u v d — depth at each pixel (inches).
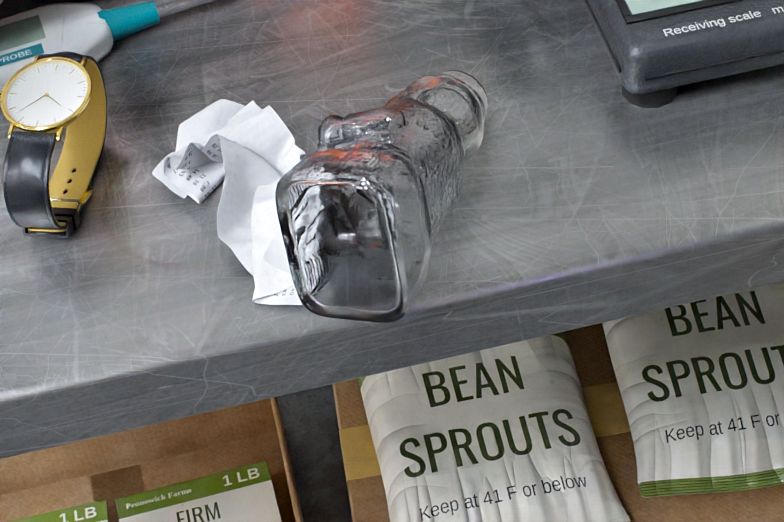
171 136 29.60
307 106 29.82
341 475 55.29
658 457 46.50
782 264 27.61
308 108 29.78
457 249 27.10
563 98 29.36
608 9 28.61
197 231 27.91
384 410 48.11
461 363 48.73
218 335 26.29
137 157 29.30
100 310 26.88
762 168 27.75
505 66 30.08
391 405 48.06
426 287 26.59
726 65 28.23
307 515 54.32
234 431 55.97
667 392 47.40
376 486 48.12
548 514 45.64
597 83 29.55
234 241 27.22
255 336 26.23
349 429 49.60
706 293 27.71
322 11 31.64
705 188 27.54
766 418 46.61
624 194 27.61
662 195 27.52
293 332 26.28
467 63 30.23
